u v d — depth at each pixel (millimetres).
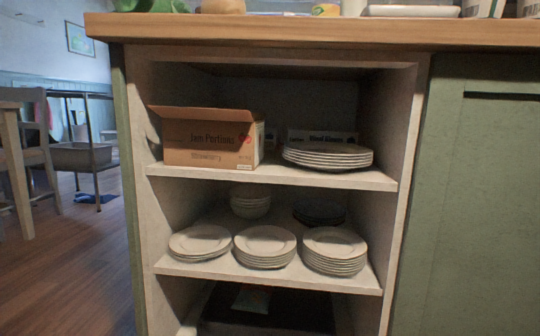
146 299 649
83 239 1554
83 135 3813
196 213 902
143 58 559
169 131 586
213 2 489
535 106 466
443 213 523
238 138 575
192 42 480
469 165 499
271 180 565
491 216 516
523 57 445
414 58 477
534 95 463
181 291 816
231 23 447
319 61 507
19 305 1042
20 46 3112
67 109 2208
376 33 429
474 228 524
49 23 3446
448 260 544
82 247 1470
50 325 956
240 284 946
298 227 889
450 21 416
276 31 443
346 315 903
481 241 529
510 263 533
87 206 2037
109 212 1946
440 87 467
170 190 710
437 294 563
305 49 491
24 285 1153
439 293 562
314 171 612
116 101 528
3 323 956
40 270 1258
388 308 592
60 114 3676
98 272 1262
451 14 423
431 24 419
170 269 638
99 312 1025
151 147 608
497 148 488
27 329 936
